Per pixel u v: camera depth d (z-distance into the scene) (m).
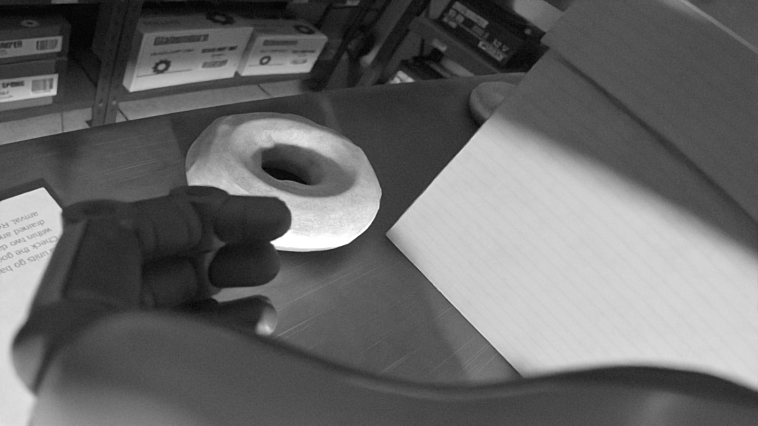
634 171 0.187
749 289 0.167
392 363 0.227
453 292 0.268
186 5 1.495
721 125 0.156
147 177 0.244
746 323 0.171
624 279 0.202
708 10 1.521
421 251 0.274
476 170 0.236
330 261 0.258
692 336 0.187
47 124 1.338
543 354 0.240
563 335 0.230
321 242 0.236
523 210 0.226
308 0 1.565
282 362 0.053
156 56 1.380
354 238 0.253
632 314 0.203
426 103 0.440
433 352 0.242
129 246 0.093
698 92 0.158
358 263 0.265
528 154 0.216
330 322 0.230
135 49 1.327
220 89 1.834
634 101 0.175
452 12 1.774
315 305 0.233
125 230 0.096
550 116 0.203
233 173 0.223
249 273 0.136
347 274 0.256
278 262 0.141
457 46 1.726
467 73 2.224
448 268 0.265
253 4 1.995
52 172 0.219
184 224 0.113
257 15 1.754
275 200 0.128
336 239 0.239
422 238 0.271
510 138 0.219
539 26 1.937
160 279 0.121
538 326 0.238
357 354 0.223
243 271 0.135
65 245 0.083
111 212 0.100
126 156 0.247
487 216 0.240
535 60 2.007
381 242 0.284
